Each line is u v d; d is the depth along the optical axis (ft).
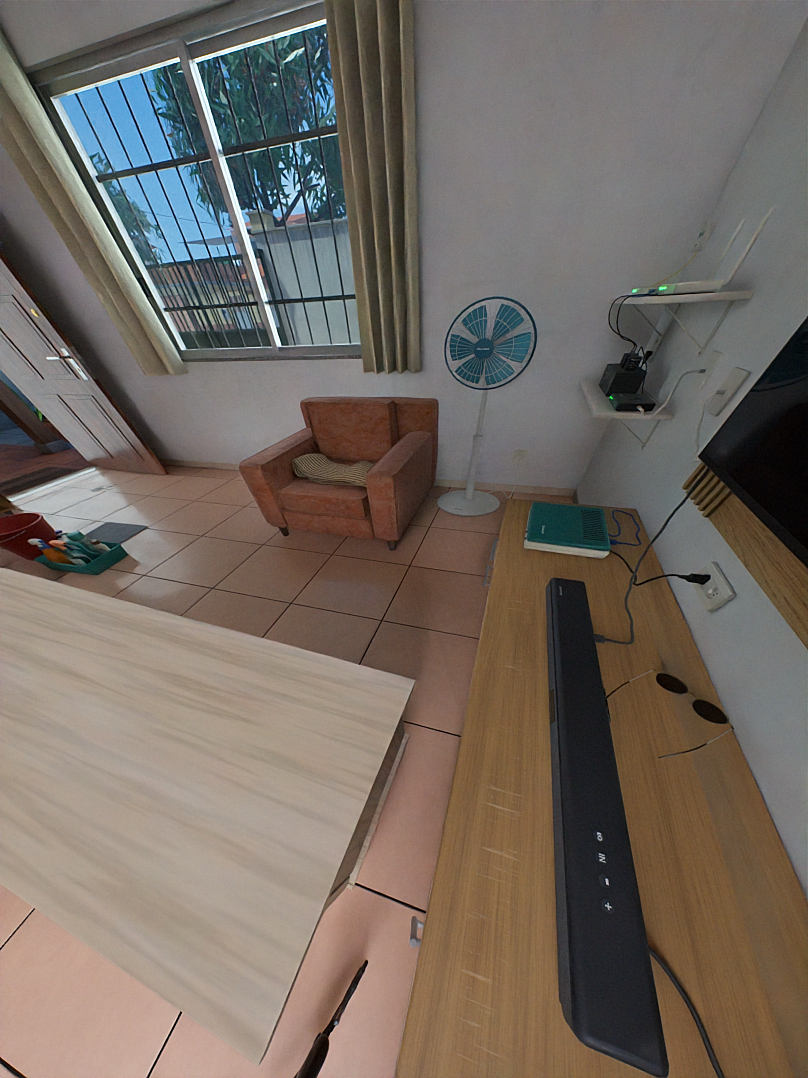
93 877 1.146
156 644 1.963
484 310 4.292
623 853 1.336
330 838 1.204
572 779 1.551
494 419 6.305
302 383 6.750
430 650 4.120
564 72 3.328
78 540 5.687
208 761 1.431
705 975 1.190
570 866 1.318
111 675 1.803
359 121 3.752
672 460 3.284
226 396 7.488
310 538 6.312
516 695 2.072
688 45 3.063
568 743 1.677
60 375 7.326
